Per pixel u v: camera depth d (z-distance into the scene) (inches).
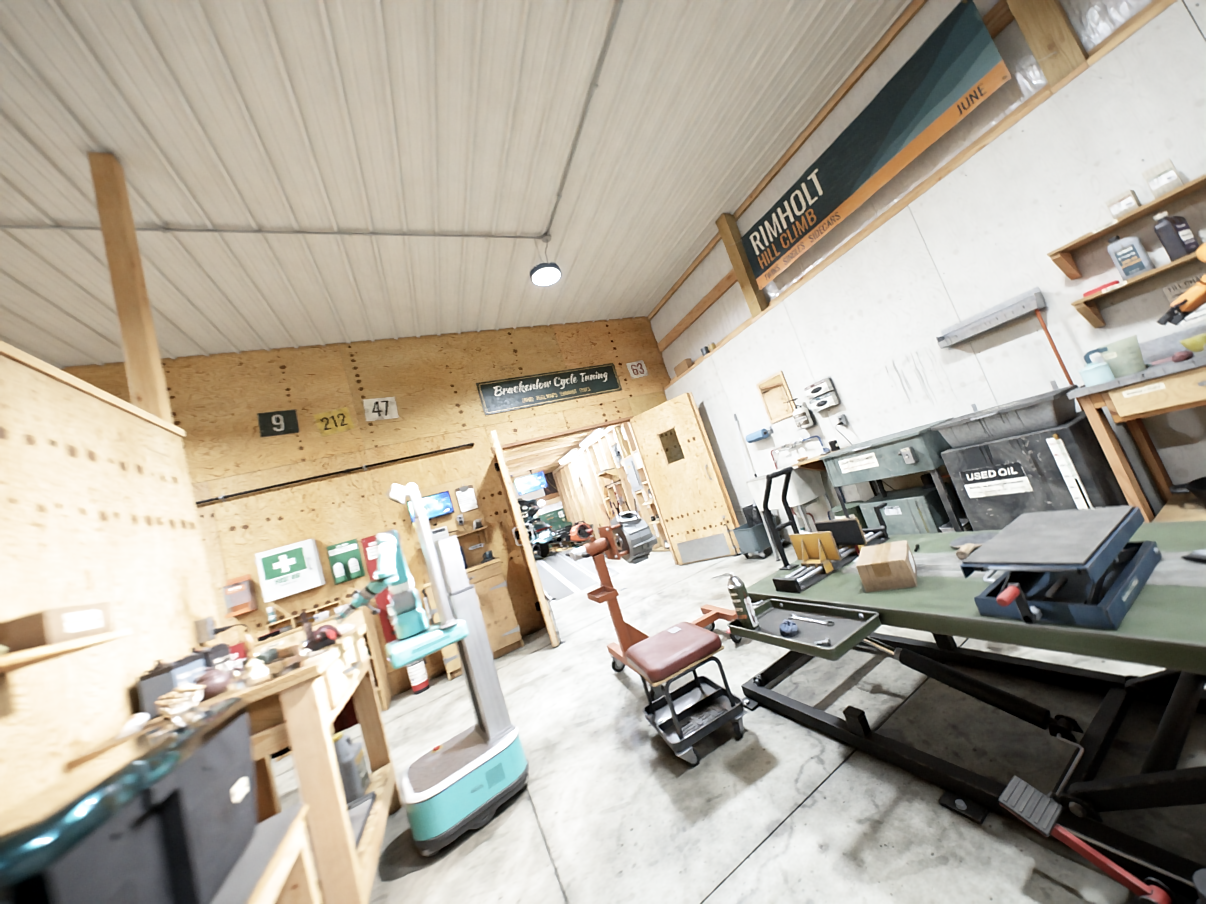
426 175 110.89
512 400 197.70
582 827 58.11
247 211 103.76
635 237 167.78
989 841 39.43
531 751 82.37
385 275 142.61
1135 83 76.98
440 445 179.21
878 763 52.37
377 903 56.73
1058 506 82.94
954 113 99.99
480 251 146.27
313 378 165.13
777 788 53.69
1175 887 31.15
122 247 79.87
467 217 128.50
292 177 99.92
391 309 161.51
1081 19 84.99
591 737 80.21
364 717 78.76
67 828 24.06
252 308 137.46
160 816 32.45
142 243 103.78
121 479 60.79
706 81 110.56
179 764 34.00
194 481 142.22
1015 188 94.01
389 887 58.91
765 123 130.57
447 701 126.75
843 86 125.60
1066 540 36.41
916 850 40.77
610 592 86.27
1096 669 55.77
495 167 115.35
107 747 43.50
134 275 79.59
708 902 42.40
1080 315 89.86
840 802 48.71
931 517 108.81
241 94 80.84
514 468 353.57
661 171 137.14
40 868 22.37
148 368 77.04
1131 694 47.03
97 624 40.57
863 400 136.62
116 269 78.66
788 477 74.96
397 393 177.08
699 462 200.35
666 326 233.74
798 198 139.81
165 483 70.85
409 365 182.07
